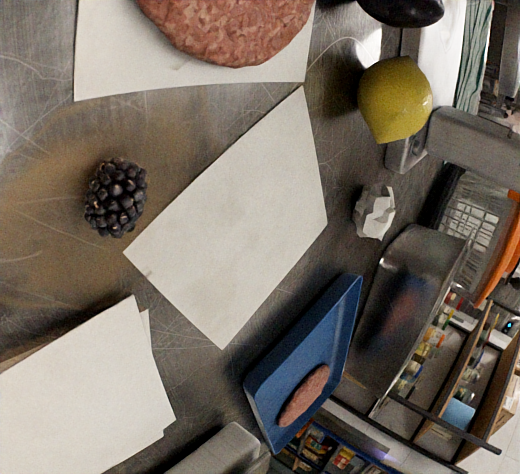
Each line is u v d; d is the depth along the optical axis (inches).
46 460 5.28
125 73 4.34
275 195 8.54
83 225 4.90
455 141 12.79
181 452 10.71
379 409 81.57
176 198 6.17
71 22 3.35
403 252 18.22
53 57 3.42
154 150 5.40
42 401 4.86
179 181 6.10
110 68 4.12
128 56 4.24
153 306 6.86
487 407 73.72
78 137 4.26
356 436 78.65
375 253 17.70
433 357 97.50
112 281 5.75
